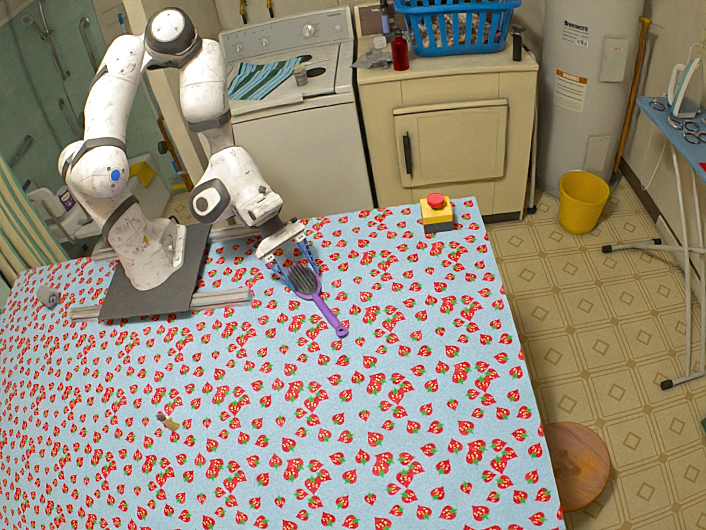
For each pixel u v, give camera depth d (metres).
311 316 0.890
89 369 0.815
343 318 0.881
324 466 0.673
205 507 0.615
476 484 0.635
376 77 1.592
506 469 0.647
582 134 2.098
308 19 1.855
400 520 0.603
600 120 2.015
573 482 1.153
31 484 0.586
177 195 2.762
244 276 0.979
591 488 1.126
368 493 0.637
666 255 2.058
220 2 1.867
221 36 1.845
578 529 1.249
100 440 0.692
